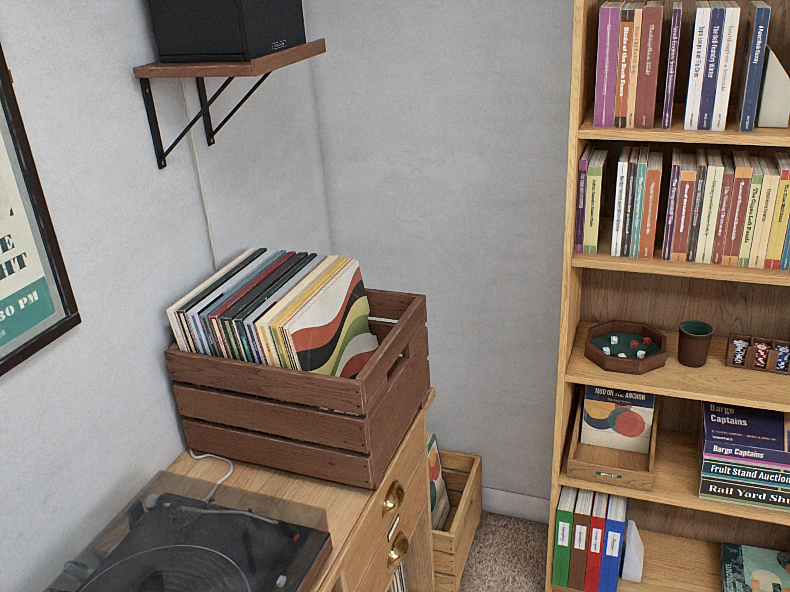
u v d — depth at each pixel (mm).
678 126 1391
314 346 1344
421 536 1882
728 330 1779
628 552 1941
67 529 1213
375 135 1910
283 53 1209
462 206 1915
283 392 1303
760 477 1656
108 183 1225
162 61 1241
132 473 1365
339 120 1928
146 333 1364
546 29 1634
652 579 1989
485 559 2194
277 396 1314
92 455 1256
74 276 1173
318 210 2014
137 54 1256
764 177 1359
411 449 1623
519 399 2137
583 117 1487
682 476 1806
